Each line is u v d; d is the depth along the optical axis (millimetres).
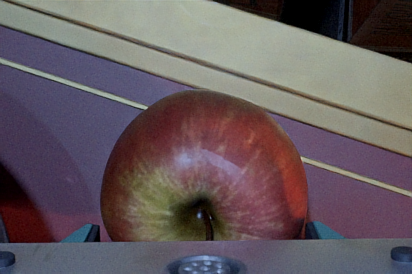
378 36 683
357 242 193
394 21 605
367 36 688
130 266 179
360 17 644
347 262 180
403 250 182
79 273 175
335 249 188
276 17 727
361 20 636
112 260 182
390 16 586
